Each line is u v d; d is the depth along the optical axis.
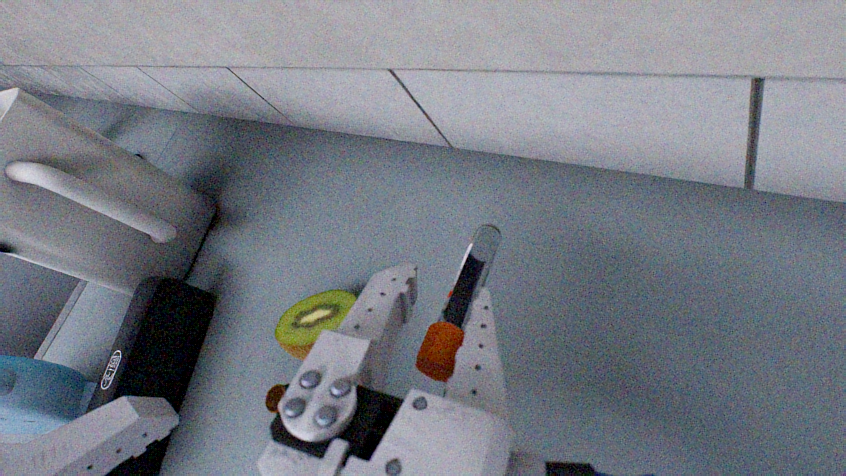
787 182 0.239
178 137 0.618
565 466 0.142
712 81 0.200
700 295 0.248
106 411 0.190
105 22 0.312
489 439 0.133
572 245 0.294
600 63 0.151
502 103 0.286
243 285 0.432
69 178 0.346
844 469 0.195
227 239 0.473
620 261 0.276
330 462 0.129
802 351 0.218
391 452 0.130
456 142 0.365
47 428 0.437
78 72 0.698
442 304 0.322
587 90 0.241
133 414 0.189
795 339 0.221
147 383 0.382
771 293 0.233
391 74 0.311
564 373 0.266
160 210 0.449
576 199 0.306
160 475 0.385
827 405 0.206
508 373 0.281
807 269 0.230
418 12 0.167
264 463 0.133
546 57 0.160
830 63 0.116
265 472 0.132
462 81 0.283
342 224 0.401
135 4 0.264
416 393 0.145
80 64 0.448
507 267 0.310
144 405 0.197
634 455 0.234
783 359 0.220
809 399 0.210
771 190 0.250
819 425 0.204
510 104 0.283
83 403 0.437
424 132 0.373
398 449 0.131
